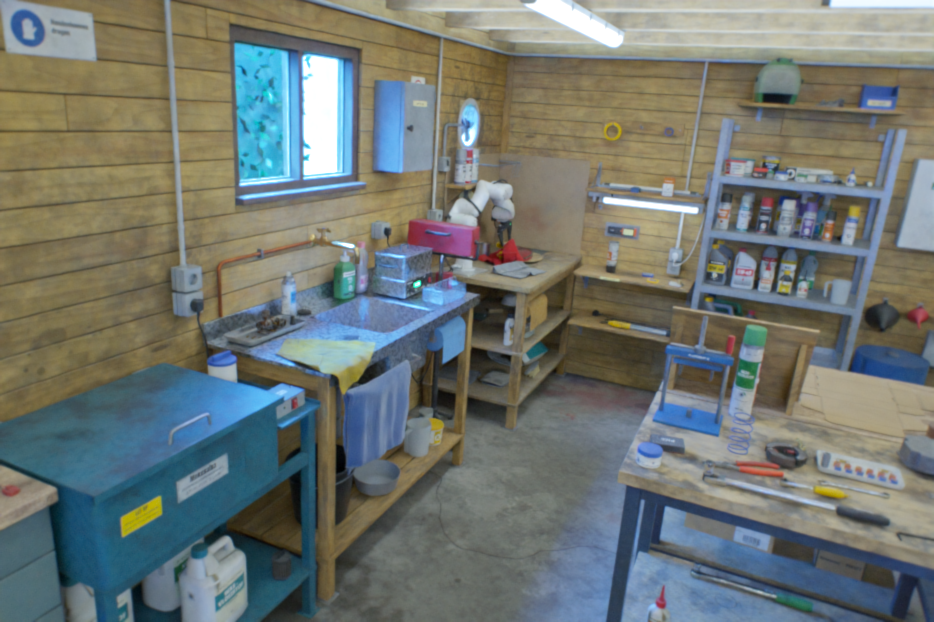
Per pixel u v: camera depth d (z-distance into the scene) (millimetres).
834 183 3501
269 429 1947
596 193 4211
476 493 3188
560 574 2664
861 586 2293
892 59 3547
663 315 4379
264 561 2340
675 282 4088
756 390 2046
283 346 2352
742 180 3621
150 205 2069
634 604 2090
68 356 1907
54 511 1518
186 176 2175
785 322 4079
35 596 1475
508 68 4405
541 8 2260
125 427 1716
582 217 4436
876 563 1544
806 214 3600
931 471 1768
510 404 3801
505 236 4697
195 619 1959
